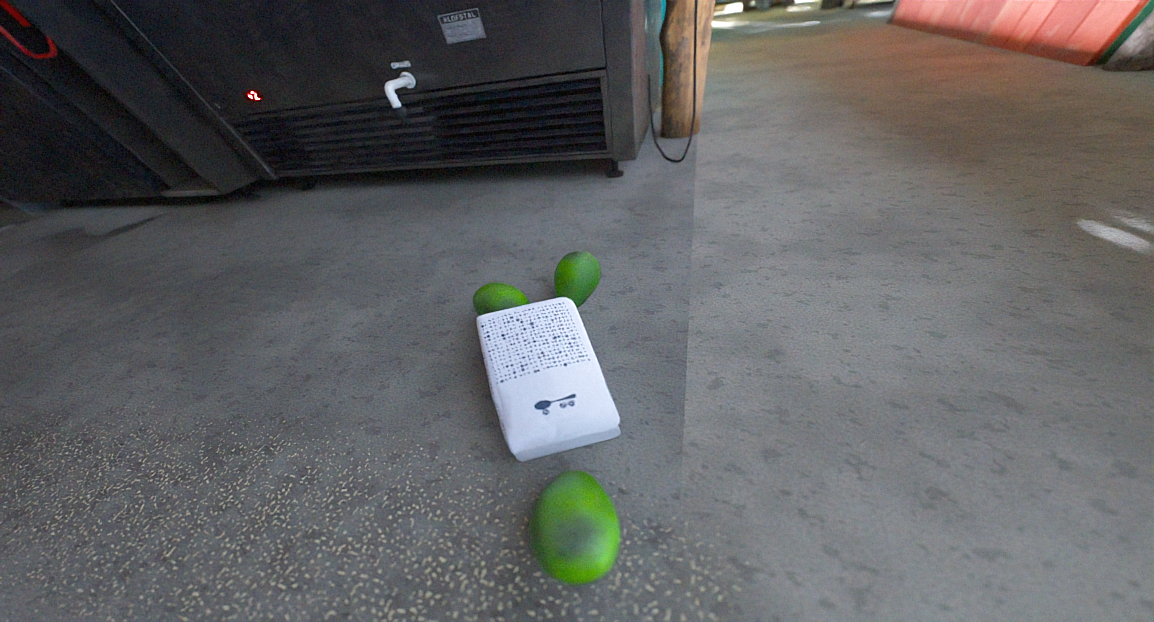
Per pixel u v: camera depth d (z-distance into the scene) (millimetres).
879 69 1255
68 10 734
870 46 1588
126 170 1018
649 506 288
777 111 1049
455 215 798
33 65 851
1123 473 260
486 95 719
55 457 418
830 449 302
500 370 335
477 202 839
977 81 998
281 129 908
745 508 277
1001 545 239
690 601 240
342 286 628
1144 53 858
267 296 639
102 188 1123
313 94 796
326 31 681
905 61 1290
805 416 327
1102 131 667
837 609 227
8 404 507
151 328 611
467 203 843
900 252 484
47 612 291
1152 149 594
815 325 408
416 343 483
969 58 1196
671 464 311
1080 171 574
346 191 1050
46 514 362
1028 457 277
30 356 598
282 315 584
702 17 782
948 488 268
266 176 1051
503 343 345
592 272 460
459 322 504
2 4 740
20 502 377
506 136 779
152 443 414
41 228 1221
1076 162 597
